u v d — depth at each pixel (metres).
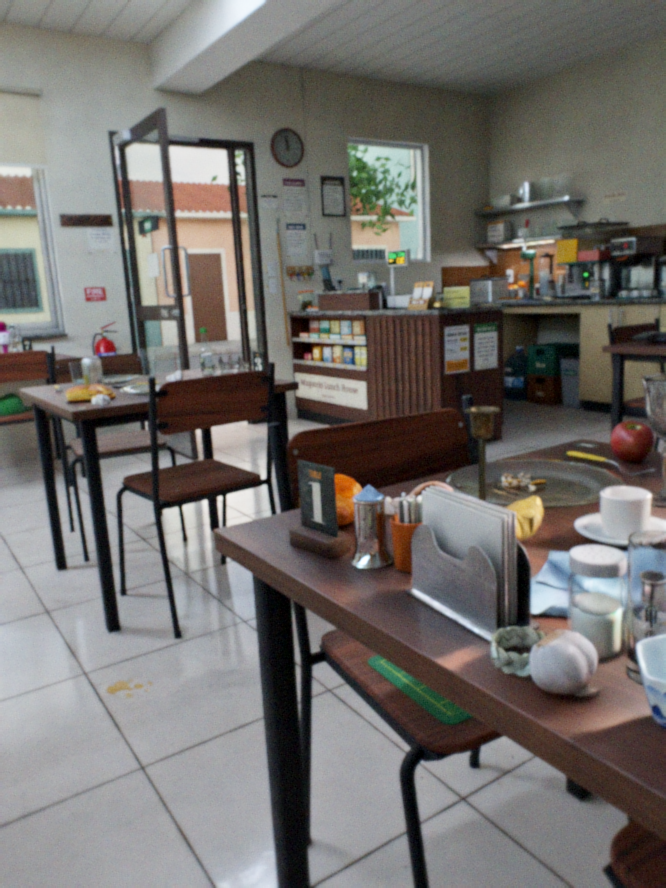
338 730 1.720
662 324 4.999
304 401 5.912
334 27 4.803
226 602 2.475
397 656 0.634
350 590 0.737
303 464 0.857
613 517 0.821
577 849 1.324
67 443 5.036
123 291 5.104
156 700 1.889
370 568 0.789
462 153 6.673
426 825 1.402
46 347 4.869
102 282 5.013
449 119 6.526
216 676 1.994
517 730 0.519
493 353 4.667
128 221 4.980
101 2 4.217
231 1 3.883
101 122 4.850
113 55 4.829
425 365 4.534
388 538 0.885
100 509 2.207
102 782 1.576
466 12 4.657
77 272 4.909
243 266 5.606
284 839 1.011
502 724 0.532
